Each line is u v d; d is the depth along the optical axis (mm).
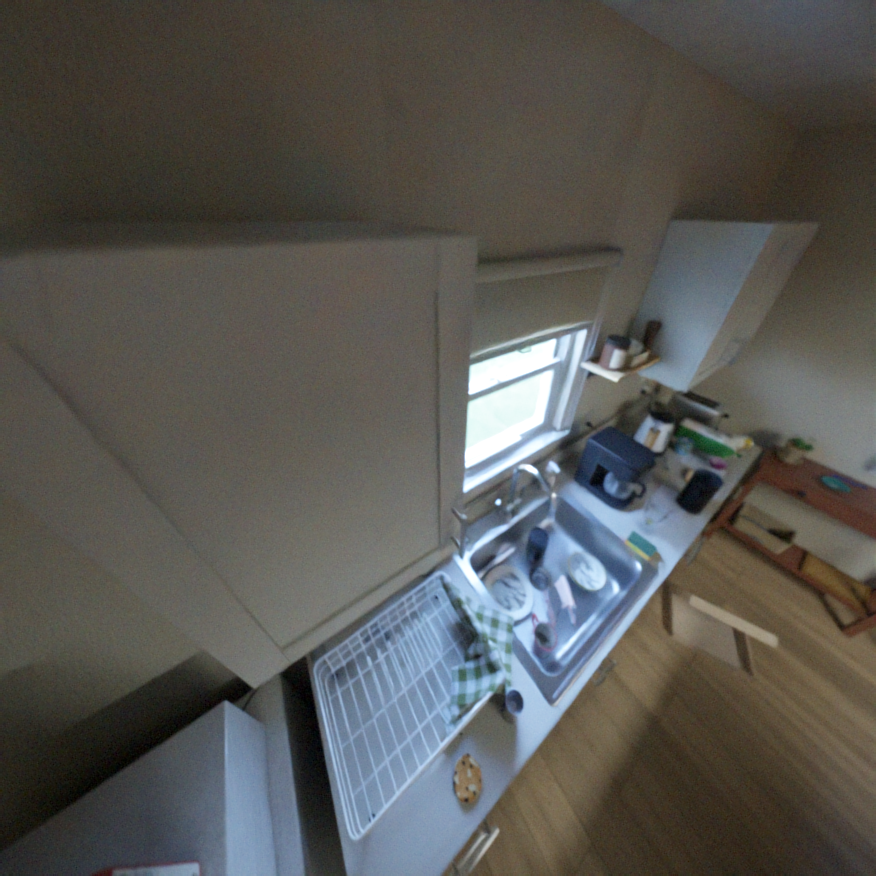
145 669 691
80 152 331
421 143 523
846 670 1545
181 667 750
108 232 249
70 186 337
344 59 418
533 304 868
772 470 1730
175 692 777
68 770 695
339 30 403
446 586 935
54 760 662
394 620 950
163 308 206
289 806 687
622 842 1112
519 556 1308
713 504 1353
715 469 1520
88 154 334
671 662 1559
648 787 1219
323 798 881
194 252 202
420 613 968
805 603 1808
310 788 810
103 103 325
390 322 320
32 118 305
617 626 947
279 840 650
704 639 1644
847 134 1365
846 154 1382
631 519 1279
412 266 297
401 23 436
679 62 789
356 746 728
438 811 652
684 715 1396
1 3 272
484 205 649
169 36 330
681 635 1657
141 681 700
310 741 943
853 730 1365
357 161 481
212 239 219
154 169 366
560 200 769
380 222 491
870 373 1506
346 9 397
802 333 1658
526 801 1184
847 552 1763
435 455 473
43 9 284
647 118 815
